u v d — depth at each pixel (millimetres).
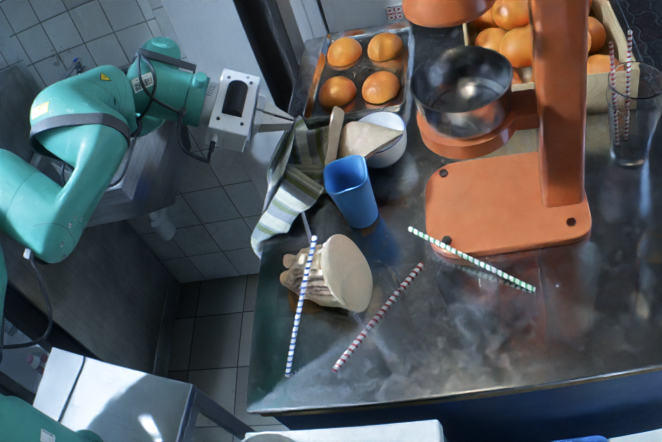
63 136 491
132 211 1015
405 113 1005
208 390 1593
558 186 826
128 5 987
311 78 1072
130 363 1382
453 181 893
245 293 1807
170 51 732
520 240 830
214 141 731
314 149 910
